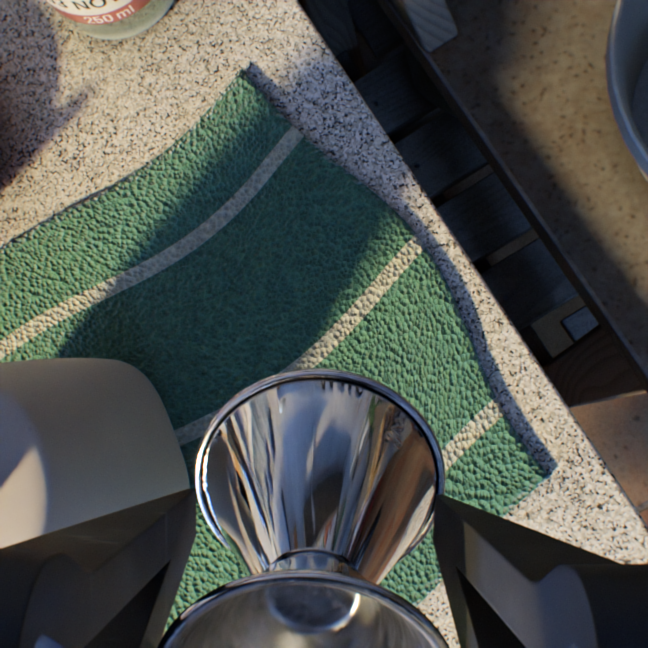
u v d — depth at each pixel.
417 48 0.397
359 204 0.337
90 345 0.347
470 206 0.937
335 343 0.333
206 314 0.342
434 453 0.210
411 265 0.331
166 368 0.342
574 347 0.592
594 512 0.313
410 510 0.196
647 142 0.363
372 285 0.333
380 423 0.198
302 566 0.151
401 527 0.191
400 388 0.327
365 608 0.172
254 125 0.348
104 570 0.118
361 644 0.171
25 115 0.368
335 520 0.176
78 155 0.362
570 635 0.100
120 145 0.360
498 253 1.231
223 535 0.206
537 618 0.111
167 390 0.341
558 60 0.377
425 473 0.205
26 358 0.351
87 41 0.368
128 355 0.345
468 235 0.933
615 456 1.172
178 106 0.358
